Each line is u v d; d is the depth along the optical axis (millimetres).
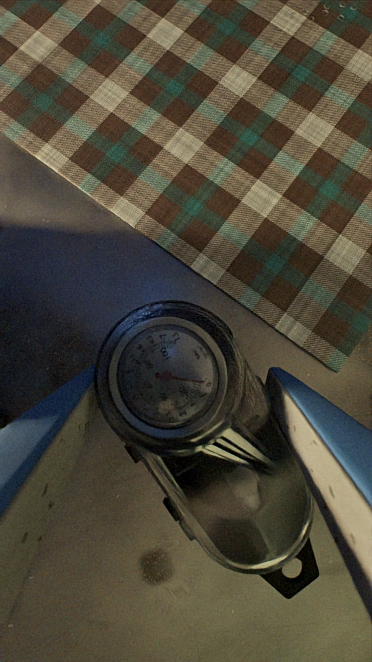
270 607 102
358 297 119
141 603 102
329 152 130
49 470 57
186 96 134
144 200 125
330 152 130
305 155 130
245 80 136
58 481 61
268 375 97
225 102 134
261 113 133
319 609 102
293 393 80
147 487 108
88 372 91
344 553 52
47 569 103
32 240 124
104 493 108
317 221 124
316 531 107
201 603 102
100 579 103
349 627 102
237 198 126
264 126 132
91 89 134
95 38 139
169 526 106
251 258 121
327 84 136
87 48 138
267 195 126
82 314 119
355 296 119
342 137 131
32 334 117
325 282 120
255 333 118
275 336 118
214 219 124
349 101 135
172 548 105
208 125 132
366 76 137
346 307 118
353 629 102
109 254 123
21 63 136
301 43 140
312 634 101
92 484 108
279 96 135
